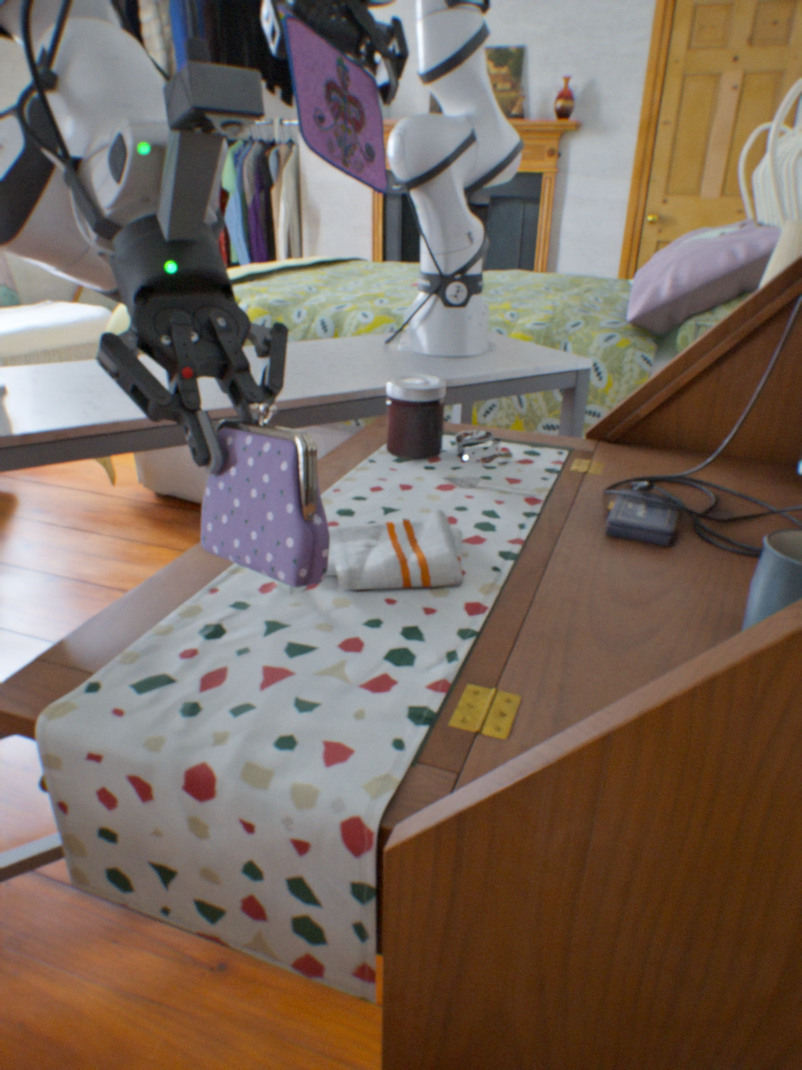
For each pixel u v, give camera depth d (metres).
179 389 0.481
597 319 2.149
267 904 0.463
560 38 3.910
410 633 0.581
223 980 1.108
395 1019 0.438
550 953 0.370
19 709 0.492
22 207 0.533
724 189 3.934
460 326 1.338
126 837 0.490
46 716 0.481
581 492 0.862
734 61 3.697
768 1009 0.336
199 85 0.388
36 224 0.545
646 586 0.661
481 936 0.383
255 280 2.786
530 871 0.353
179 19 4.406
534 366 1.292
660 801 0.311
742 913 0.320
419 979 0.415
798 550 0.571
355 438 1.029
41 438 0.915
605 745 0.310
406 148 1.185
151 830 0.477
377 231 4.599
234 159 4.630
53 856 1.155
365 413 1.148
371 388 1.135
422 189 1.233
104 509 2.672
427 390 0.904
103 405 1.016
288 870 0.441
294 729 0.477
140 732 0.466
